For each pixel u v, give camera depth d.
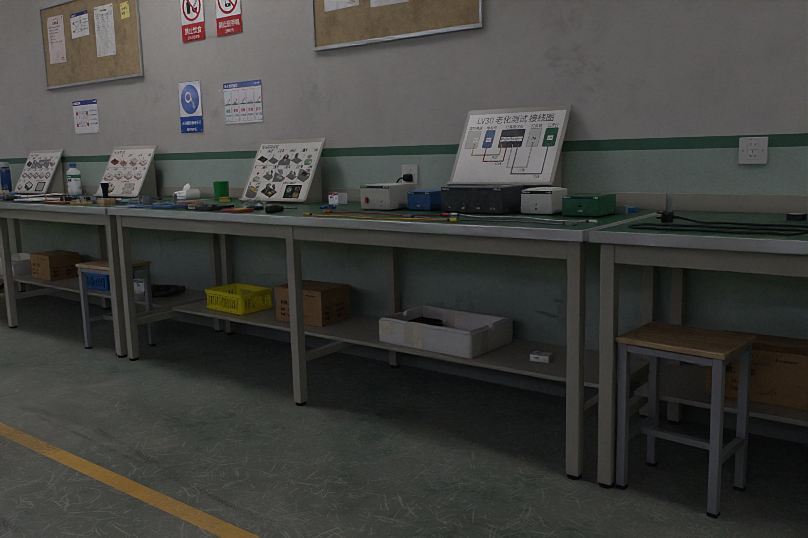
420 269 3.303
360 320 3.411
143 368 3.501
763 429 2.499
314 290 3.313
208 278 4.256
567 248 2.123
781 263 1.787
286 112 3.686
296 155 3.555
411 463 2.360
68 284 4.610
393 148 3.304
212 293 3.716
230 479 2.281
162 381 3.291
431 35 3.100
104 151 4.741
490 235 2.240
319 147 3.480
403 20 3.162
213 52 3.962
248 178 3.705
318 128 3.568
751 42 2.362
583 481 2.200
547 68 2.801
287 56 3.629
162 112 4.310
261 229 2.924
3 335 4.240
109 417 2.855
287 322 3.413
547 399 2.917
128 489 2.231
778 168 2.363
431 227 2.371
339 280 3.619
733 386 2.238
